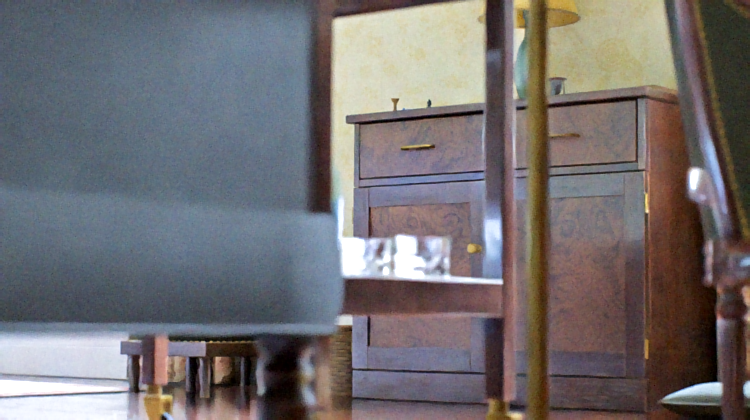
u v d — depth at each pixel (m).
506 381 2.144
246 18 1.376
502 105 2.164
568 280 3.877
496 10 2.177
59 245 1.182
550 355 3.888
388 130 4.243
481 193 4.043
